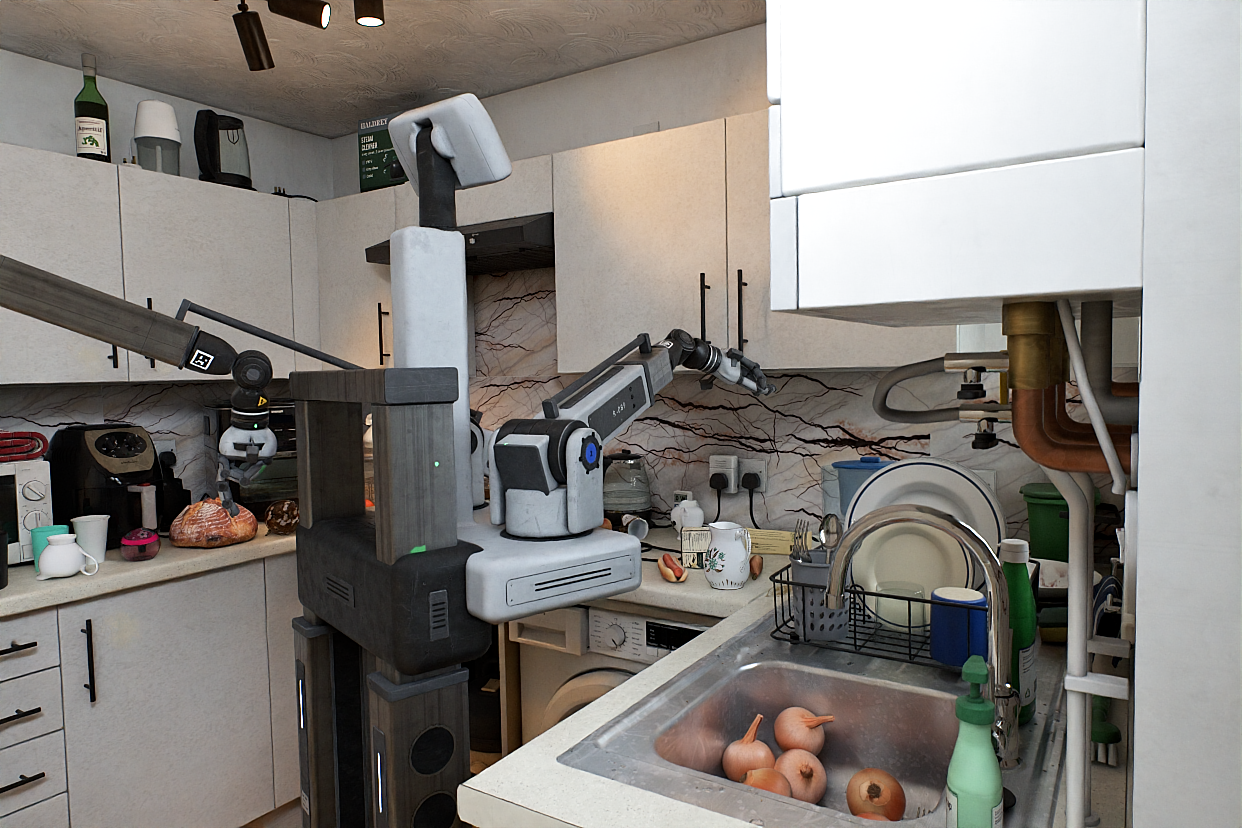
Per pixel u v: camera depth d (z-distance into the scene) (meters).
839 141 0.615
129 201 2.129
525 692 1.946
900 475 1.430
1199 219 0.491
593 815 0.806
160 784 1.966
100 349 2.074
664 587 1.643
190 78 2.398
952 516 0.917
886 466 1.442
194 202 2.275
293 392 1.380
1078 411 1.750
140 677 1.923
